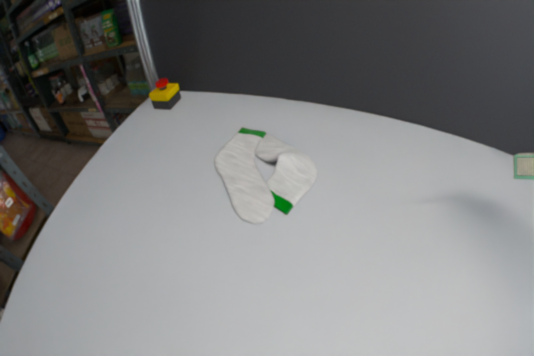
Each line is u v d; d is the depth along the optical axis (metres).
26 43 0.912
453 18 0.324
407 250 0.323
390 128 0.548
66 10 0.716
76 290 0.253
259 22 0.471
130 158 0.465
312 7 0.419
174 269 0.305
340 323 0.255
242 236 0.348
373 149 0.489
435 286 0.274
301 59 0.525
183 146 0.490
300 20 0.449
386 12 0.379
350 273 0.304
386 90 0.525
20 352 0.134
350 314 0.262
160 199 0.391
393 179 0.428
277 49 0.518
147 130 0.535
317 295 0.284
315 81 0.563
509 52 0.303
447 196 0.395
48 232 0.316
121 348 0.209
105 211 0.366
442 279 0.279
